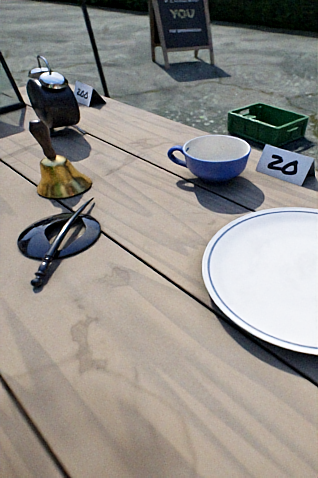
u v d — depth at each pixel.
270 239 0.365
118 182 0.471
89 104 0.718
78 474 0.199
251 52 4.328
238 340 0.272
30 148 0.555
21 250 0.351
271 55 4.191
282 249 0.354
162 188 0.459
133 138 0.591
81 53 4.177
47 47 4.461
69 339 0.272
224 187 0.462
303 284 0.315
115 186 0.462
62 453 0.208
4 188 0.454
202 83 3.152
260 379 0.247
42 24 6.189
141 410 0.229
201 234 0.381
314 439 0.216
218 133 2.206
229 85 3.107
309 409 0.230
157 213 0.413
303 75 3.423
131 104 2.653
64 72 3.426
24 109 0.705
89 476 0.199
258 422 0.223
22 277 0.325
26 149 0.552
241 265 0.332
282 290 0.308
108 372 0.250
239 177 0.485
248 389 0.241
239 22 6.576
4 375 0.247
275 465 0.204
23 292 0.310
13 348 0.265
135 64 3.737
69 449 0.210
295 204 0.431
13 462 0.204
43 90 0.521
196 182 0.473
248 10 6.275
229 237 0.357
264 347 0.271
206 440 0.214
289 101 2.750
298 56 4.159
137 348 0.266
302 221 0.385
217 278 0.310
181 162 0.470
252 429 0.220
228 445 0.212
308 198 0.442
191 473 0.200
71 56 4.033
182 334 0.276
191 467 0.203
